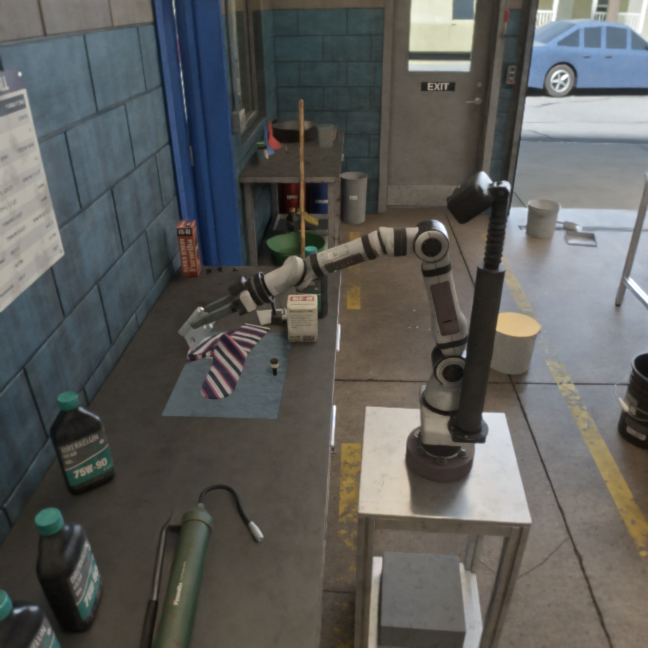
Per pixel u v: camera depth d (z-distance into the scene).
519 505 1.298
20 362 1.177
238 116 3.136
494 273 1.040
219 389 1.538
